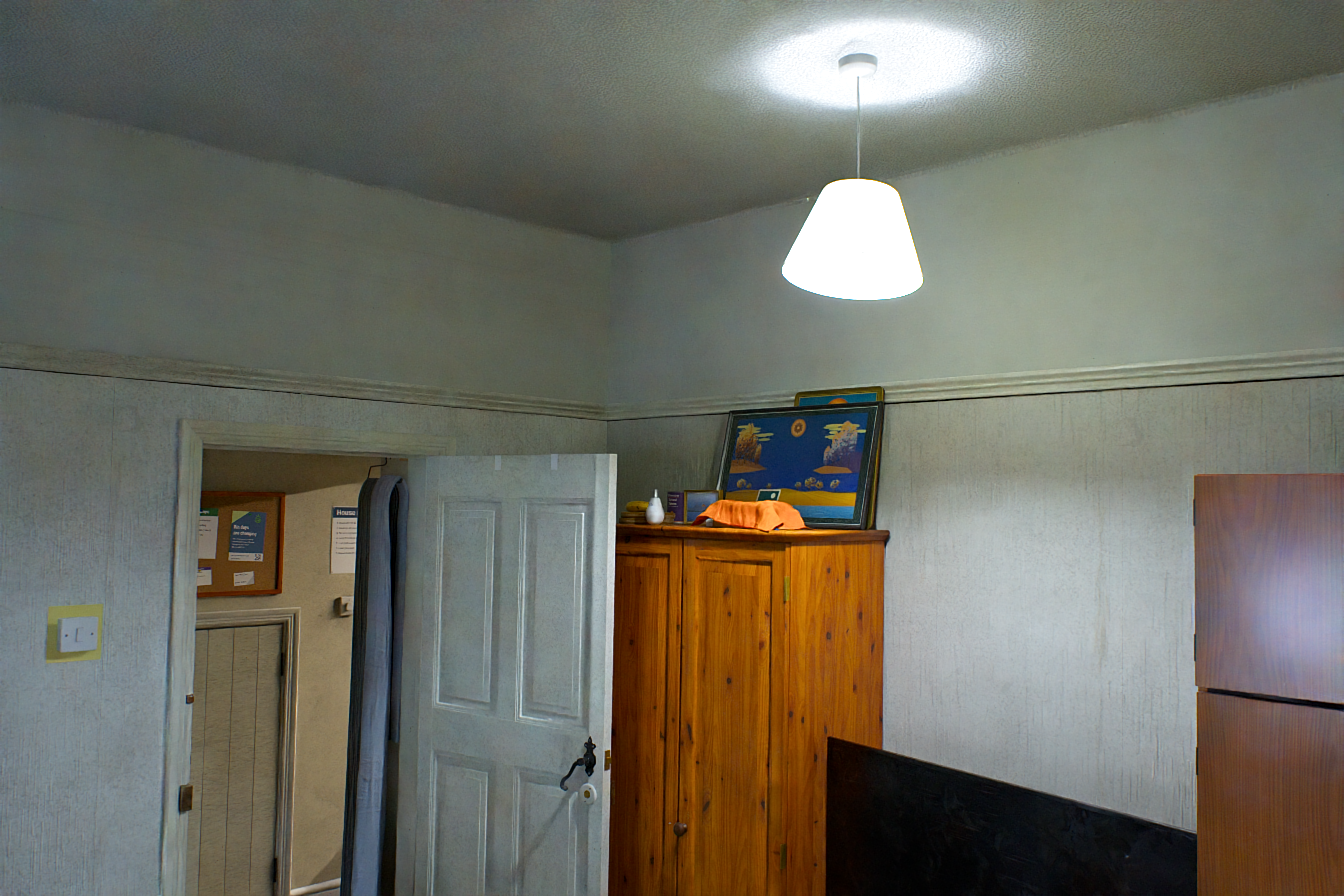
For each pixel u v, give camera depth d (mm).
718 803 3071
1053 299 2936
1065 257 2918
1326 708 1788
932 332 3196
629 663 3356
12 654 2772
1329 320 2467
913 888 2737
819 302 3497
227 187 3185
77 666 2877
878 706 3222
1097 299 2850
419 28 2339
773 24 2288
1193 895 2159
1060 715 2867
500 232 3865
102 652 2920
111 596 2939
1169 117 2740
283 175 3305
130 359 2960
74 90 2737
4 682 2758
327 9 2257
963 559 3090
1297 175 2528
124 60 2542
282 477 4813
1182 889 2177
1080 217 2894
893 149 3071
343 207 3442
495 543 3437
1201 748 1918
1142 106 2711
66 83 2691
